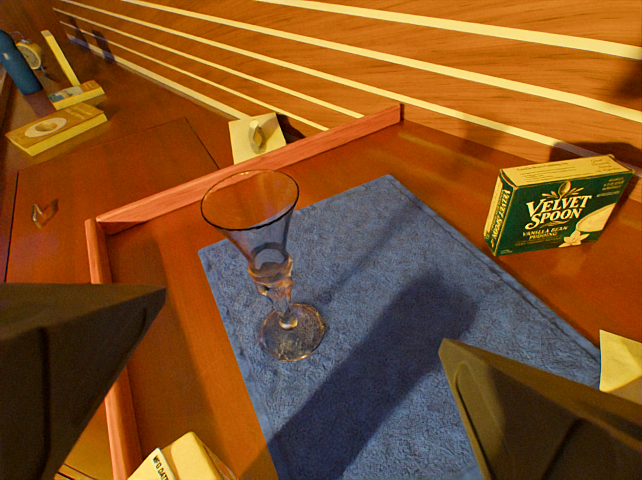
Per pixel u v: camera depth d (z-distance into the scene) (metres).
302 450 0.281
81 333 0.060
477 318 0.344
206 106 1.143
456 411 0.289
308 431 0.290
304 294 0.385
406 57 0.562
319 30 0.658
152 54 1.255
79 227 0.780
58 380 0.056
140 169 0.920
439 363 0.318
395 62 0.586
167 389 0.332
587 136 0.442
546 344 0.319
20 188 0.917
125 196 0.843
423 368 0.316
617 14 0.366
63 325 0.054
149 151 0.980
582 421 0.057
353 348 0.336
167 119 1.107
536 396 0.067
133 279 0.432
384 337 0.340
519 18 0.428
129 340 0.083
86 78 1.451
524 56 0.446
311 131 0.842
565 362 0.307
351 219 0.459
